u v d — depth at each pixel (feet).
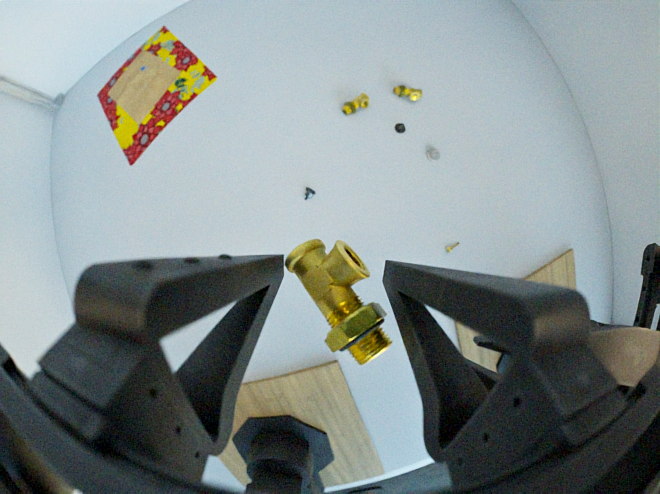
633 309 1.099
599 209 1.336
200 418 0.166
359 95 1.277
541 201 1.329
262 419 1.339
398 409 1.417
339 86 1.272
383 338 0.278
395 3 1.213
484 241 1.344
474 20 1.217
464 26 1.225
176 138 1.280
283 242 1.333
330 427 1.377
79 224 1.305
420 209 1.328
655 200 0.718
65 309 1.258
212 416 0.167
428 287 0.218
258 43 1.238
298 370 1.380
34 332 0.858
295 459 1.155
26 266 0.922
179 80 1.244
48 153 1.210
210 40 1.226
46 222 1.203
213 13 1.201
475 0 1.192
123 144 1.267
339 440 1.388
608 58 0.625
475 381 0.190
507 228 1.340
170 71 1.229
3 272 0.670
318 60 1.256
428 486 4.586
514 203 1.329
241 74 1.256
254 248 1.334
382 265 1.347
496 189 1.322
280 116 1.283
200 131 1.281
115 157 1.277
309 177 1.310
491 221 1.336
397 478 4.518
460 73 1.263
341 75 1.266
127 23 1.019
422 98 1.279
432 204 1.326
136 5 0.898
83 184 1.283
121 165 1.283
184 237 1.325
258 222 1.324
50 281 1.162
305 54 1.251
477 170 1.313
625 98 0.679
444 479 4.576
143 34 1.190
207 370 0.191
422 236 1.338
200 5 1.186
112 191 1.295
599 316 1.411
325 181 1.313
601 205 1.334
